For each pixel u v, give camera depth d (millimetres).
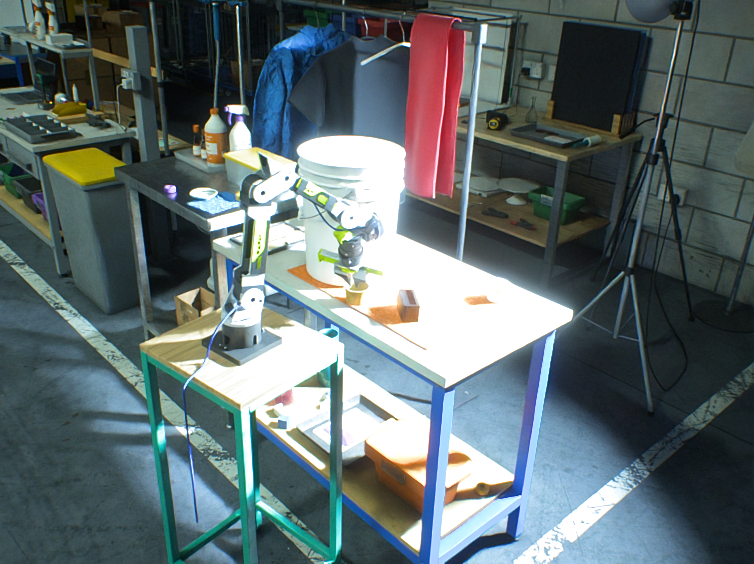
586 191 4460
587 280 4130
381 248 2047
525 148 3791
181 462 2639
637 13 2736
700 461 2730
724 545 2355
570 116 4193
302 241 2344
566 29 4079
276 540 2318
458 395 3060
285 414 2542
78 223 3483
